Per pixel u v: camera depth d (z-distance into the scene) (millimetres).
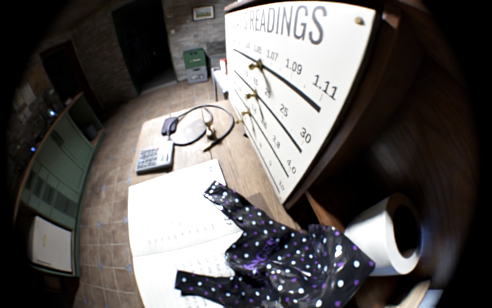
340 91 102
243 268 205
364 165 216
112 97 2077
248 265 208
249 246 257
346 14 52
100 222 872
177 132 502
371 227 120
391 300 70
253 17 180
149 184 349
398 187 141
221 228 291
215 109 587
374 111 102
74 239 612
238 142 469
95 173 1210
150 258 234
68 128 787
